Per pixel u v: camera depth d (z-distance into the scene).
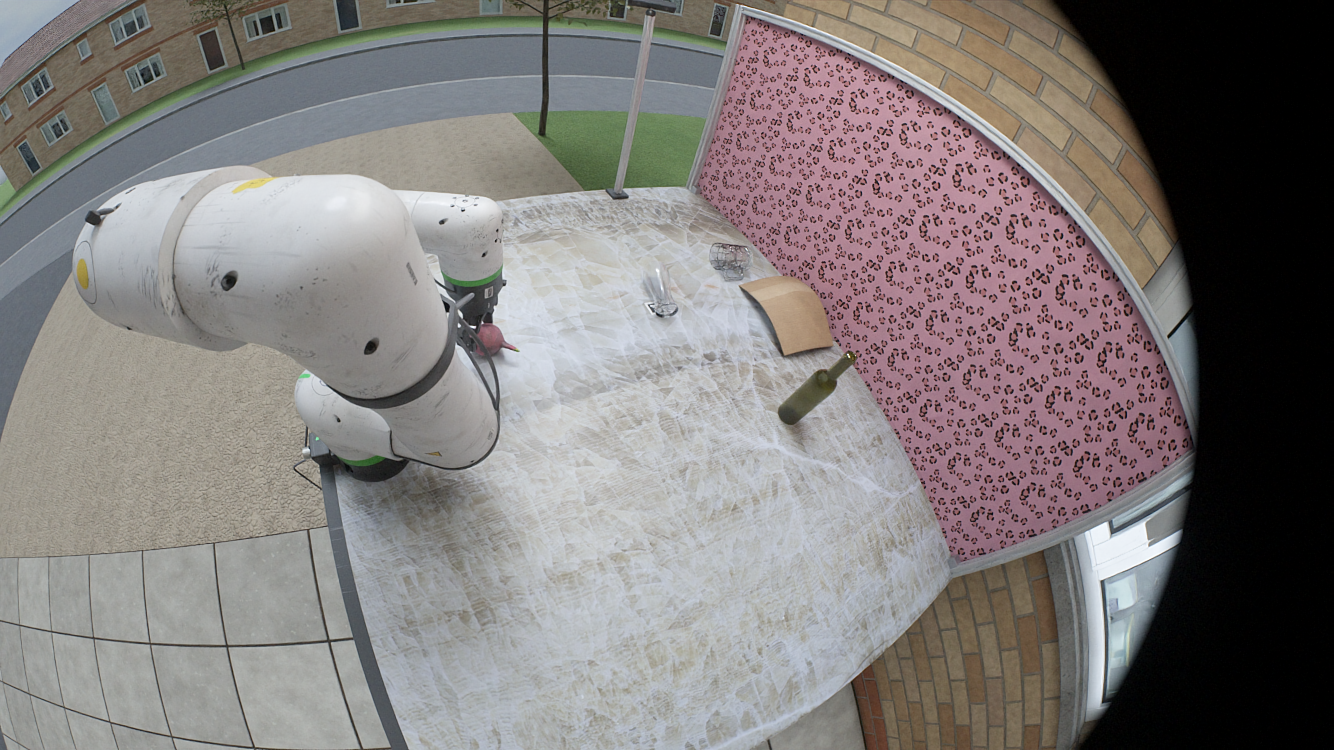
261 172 0.198
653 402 0.829
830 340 0.916
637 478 0.741
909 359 0.705
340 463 0.722
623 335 0.923
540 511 0.708
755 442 0.779
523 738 0.485
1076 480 0.244
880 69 0.443
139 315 0.174
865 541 0.644
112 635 0.959
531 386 0.846
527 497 0.721
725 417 0.811
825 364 0.897
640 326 0.939
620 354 0.893
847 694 0.925
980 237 0.419
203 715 0.870
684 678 0.535
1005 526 0.430
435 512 0.703
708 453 0.767
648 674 0.545
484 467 0.751
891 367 0.767
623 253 1.084
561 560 0.660
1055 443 0.309
